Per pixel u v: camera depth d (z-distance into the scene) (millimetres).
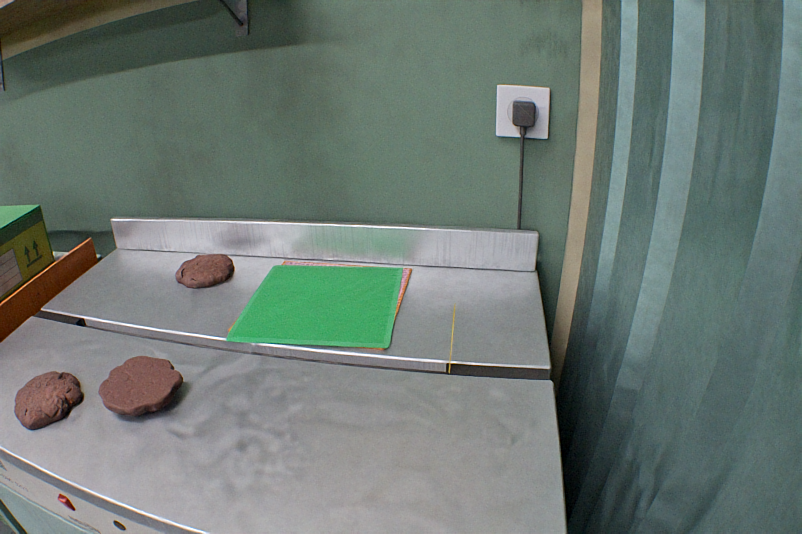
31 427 456
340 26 735
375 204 867
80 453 442
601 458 621
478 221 852
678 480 357
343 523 399
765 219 254
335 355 637
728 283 300
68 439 457
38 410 467
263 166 866
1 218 731
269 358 621
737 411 303
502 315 707
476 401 546
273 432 502
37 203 994
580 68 709
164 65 801
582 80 717
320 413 531
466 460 467
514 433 498
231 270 833
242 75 794
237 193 898
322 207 885
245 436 494
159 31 771
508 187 816
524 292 765
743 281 277
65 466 420
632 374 549
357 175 848
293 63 774
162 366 561
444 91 761
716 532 252
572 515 695
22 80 848
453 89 758
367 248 851
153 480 425
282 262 872
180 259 891
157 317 705
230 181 889
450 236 818
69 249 1038
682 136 420
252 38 761
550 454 467
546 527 386
